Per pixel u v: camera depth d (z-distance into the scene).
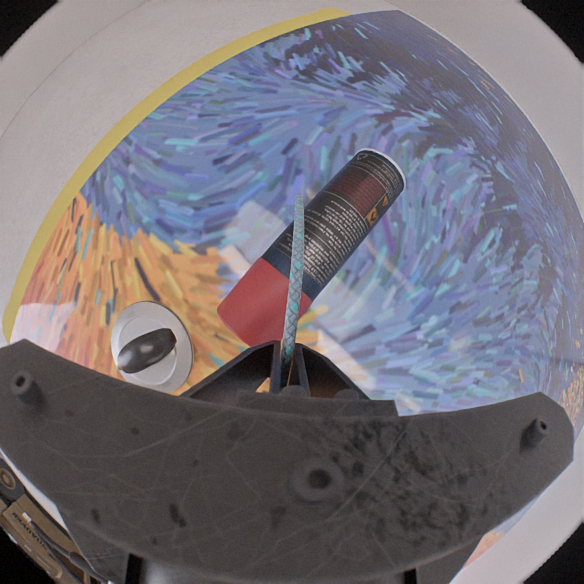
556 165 0.215
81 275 0.172
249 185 0.181
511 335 0.198
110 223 0.174
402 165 0.189
